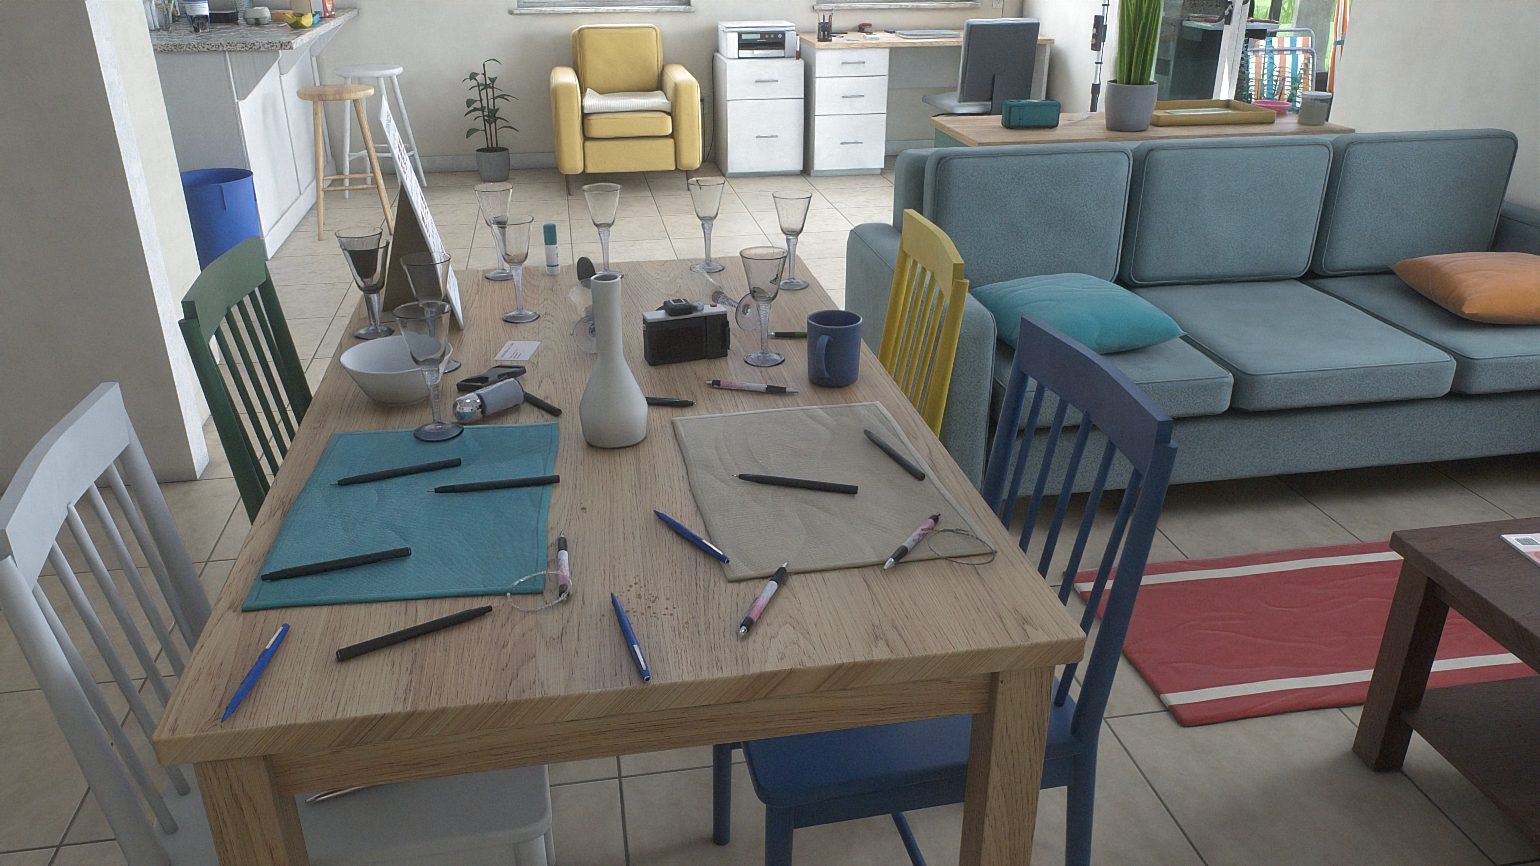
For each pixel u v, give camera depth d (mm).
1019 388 1610
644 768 2025
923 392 2590
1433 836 1874
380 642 1075
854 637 1096
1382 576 2599
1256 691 2208
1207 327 2895
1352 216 3172
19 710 2174
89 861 1826
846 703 1127
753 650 1077
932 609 1140
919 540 1254
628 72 6400
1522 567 1786
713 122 6884
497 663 1058
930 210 2970
